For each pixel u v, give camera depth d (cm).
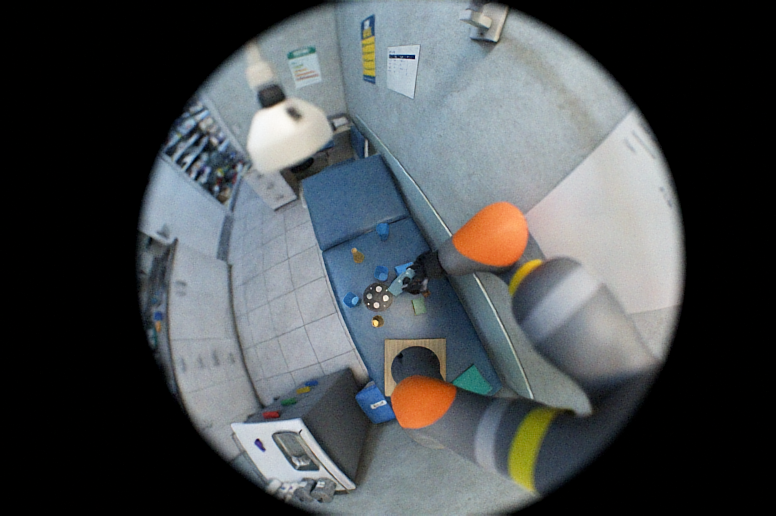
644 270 7.3
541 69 7.9
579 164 13.3
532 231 28.5
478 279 58.1
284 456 19.1
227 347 77.6
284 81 60.0
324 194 81.4
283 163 13.2
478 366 64.6
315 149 14.8
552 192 20.3
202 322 60.0
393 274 78.2
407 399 24.4
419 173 65.2
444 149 42.7
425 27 13.0
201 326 57.3
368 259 79.7
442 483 20.0
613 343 5.8
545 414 8.4
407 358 55.7
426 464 31.6
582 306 9.1
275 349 107.2
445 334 69.7
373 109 71.9
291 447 23.7
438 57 19.8
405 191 90.8
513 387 55.6
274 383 93.0
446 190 53.5
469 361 65.4
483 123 25.6
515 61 9.8
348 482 20.4
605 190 11.0
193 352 38.4
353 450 41.1
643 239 7.0
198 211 80.5
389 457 39.8
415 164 64.3
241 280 124.4
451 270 33.0
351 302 69.9
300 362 107.9
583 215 16.3
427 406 21.1
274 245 145.5
